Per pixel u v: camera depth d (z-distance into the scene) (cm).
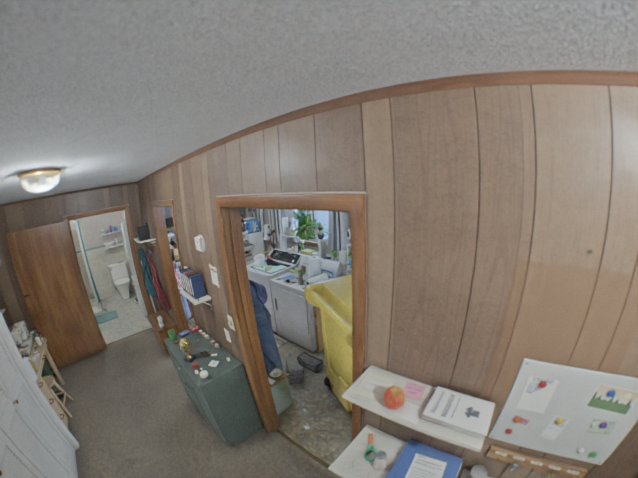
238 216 152.2
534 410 53.2
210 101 65.9
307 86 64.4
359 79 60.1
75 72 27.7
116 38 24.2
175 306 289.8
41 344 161.2
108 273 458.3
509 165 51.6
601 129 34.1
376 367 92.5
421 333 77.5
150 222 284.5
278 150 101.8
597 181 37.6
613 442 34.5
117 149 97.2
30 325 190.2
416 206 70.8
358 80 60.9
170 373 256.2
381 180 76.1
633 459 29.2
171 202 202.7
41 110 34.2
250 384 179.9
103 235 444.2
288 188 102.5
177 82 47.5
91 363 241.2
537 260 51.1
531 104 43.9
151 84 44.4
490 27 28.6
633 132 28.9
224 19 28.4
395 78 58.5
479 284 62.7
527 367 54.8
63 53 21.4
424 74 54.1
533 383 53.5
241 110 80.8
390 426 94.4
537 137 45.2
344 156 82.6
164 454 146.7
